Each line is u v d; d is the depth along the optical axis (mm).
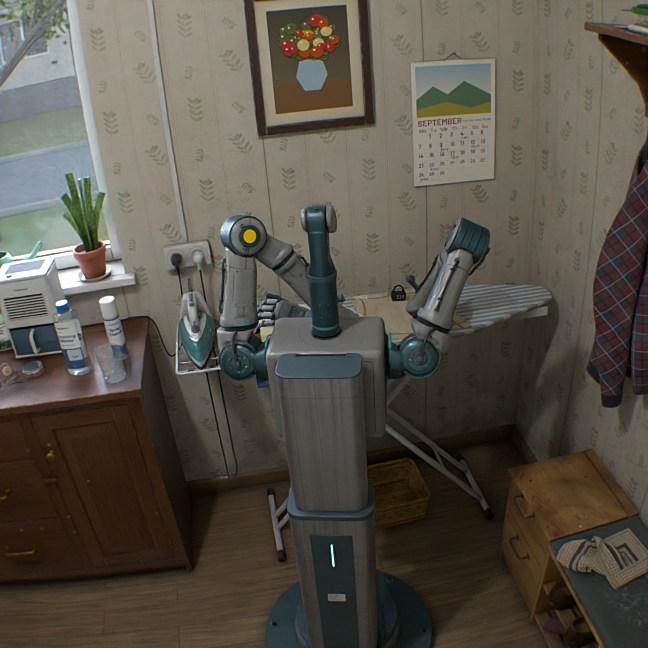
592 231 1921
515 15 1952
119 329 1955
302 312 1716
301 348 1450
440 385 2631
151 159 1997
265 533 2467
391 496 2583
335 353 1431
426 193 2216
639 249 1528
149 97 1900
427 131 2097
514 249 2383
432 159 2148
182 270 2199
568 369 2224
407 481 2641
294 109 1990
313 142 2064
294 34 1874
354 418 1368
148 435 1960
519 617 2023
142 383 1896
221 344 1545
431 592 2162
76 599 2199
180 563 2322
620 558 1628
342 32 1894
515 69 2046
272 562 2338
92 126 2021
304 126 2014
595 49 1678
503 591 2129
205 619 2122
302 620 1948
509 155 2196
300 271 1576
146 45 1820
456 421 2742
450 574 2223
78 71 1924
